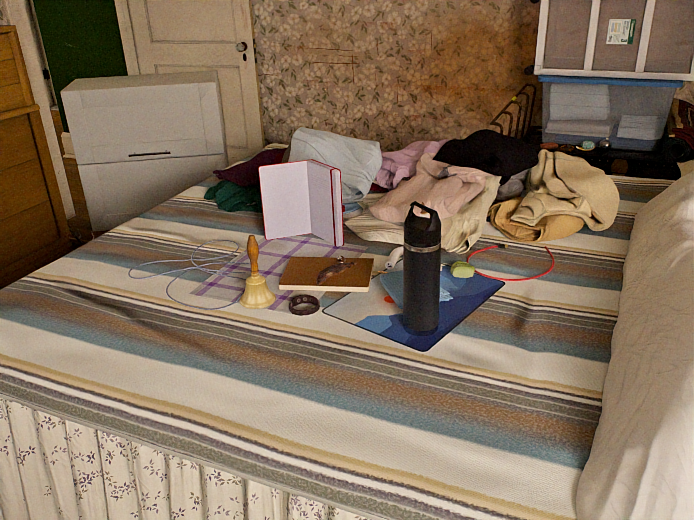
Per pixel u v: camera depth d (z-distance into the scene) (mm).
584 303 1391
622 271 1516
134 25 3936
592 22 2727
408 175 2026
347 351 1258
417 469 976
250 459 1032
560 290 1446
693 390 886
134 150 3358
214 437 1064
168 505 1218
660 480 832
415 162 2106
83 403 1168
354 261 1578
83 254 1716
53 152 3531
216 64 3882
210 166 3457
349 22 3569
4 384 1244
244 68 3838
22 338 1347
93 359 1269
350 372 1196
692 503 802
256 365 1227
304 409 1109
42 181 2984
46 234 3052
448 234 1674
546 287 1460
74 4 4242
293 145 2060
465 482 949
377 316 1370
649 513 820
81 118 3247
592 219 1750
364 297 1446
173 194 3500
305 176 1701
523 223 1720
